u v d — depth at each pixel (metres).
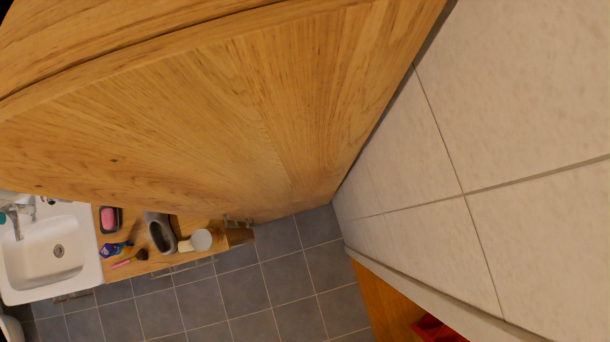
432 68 0.319
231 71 0.214
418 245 0.533
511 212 0.255
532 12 0.172
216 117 0.278
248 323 1.889
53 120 0.196
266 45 0.197
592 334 0.182
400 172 0.518
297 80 0.256
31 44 0.178
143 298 1.909
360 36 0.218
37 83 0.175
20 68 0.175
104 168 0.310
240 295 1.920
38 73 0.174
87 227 1.156
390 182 0.592
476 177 0.297
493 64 0.225
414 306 1.911
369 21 0.203
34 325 1.853
